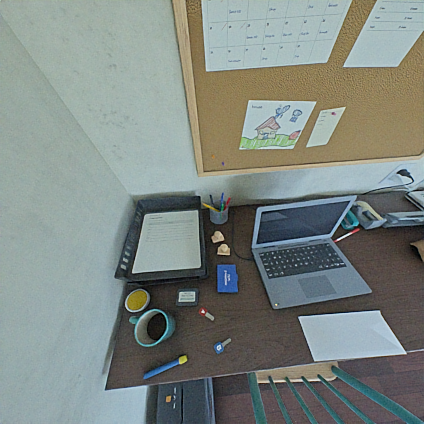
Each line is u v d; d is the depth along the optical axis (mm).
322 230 585
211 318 468
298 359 405
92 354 384
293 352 415
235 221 710
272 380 554
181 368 401
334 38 330
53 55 320
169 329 400
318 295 491
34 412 256
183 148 517
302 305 485
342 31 324
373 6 300
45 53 317
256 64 353
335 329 440
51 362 290
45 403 273
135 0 276
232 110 427
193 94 382
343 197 488
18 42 297
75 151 404
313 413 786
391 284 517
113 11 283
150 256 533
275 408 800
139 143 489
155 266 509
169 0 279
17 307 250
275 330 446
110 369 403
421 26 328
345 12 303
